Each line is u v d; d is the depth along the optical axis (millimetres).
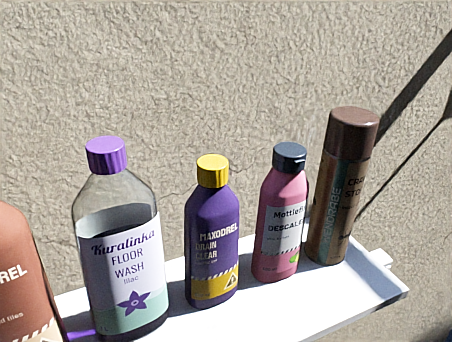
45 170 436
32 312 384
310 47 516
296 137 587
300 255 613
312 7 487
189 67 452
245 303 531
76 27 379
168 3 406
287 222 506
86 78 406
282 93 533
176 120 479
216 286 502
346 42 539
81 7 372
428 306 1205
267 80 511
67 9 367
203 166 419
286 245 529
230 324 502
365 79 592
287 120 562
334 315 519
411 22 576
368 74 589
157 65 434
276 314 517
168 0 405
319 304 534
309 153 617
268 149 573
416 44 604
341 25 521
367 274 584
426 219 910
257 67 494
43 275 391
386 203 795
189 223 447
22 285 364
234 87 494
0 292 354
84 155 448
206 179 422
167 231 564
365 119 481
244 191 594
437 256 1046
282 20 477
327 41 524
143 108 452
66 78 398
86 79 407
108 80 418
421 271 1047
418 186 819
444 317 1329
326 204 541
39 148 421
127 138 462
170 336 484
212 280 492
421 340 1340
